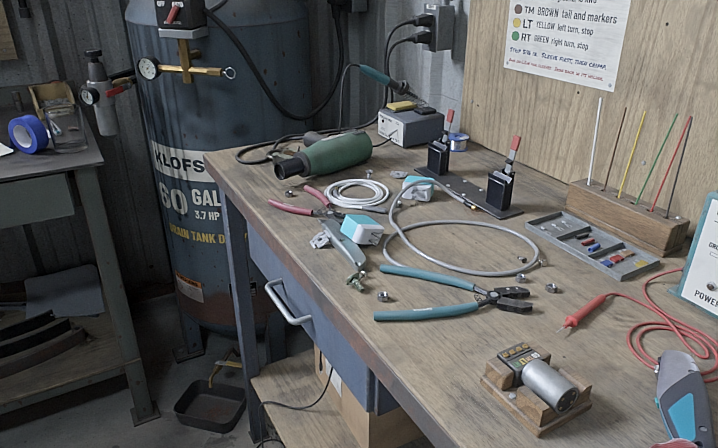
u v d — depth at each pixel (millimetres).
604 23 953
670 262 848
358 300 752
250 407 1576
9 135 1352
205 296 1737
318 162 1098
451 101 1443
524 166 1202
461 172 1168
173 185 1589
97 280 1966
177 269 1769
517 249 880
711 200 682
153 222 2160
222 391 1778
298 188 1087
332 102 2065
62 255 2060
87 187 1349
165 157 1557
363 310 732
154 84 1459
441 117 1305
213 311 1754
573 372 582
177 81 1422
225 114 1458
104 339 1684
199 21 1285
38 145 1336
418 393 600
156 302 2261
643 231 877
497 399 589
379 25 1663
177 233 1676
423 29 1347
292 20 1470
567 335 689
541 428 543
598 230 920
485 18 1201
